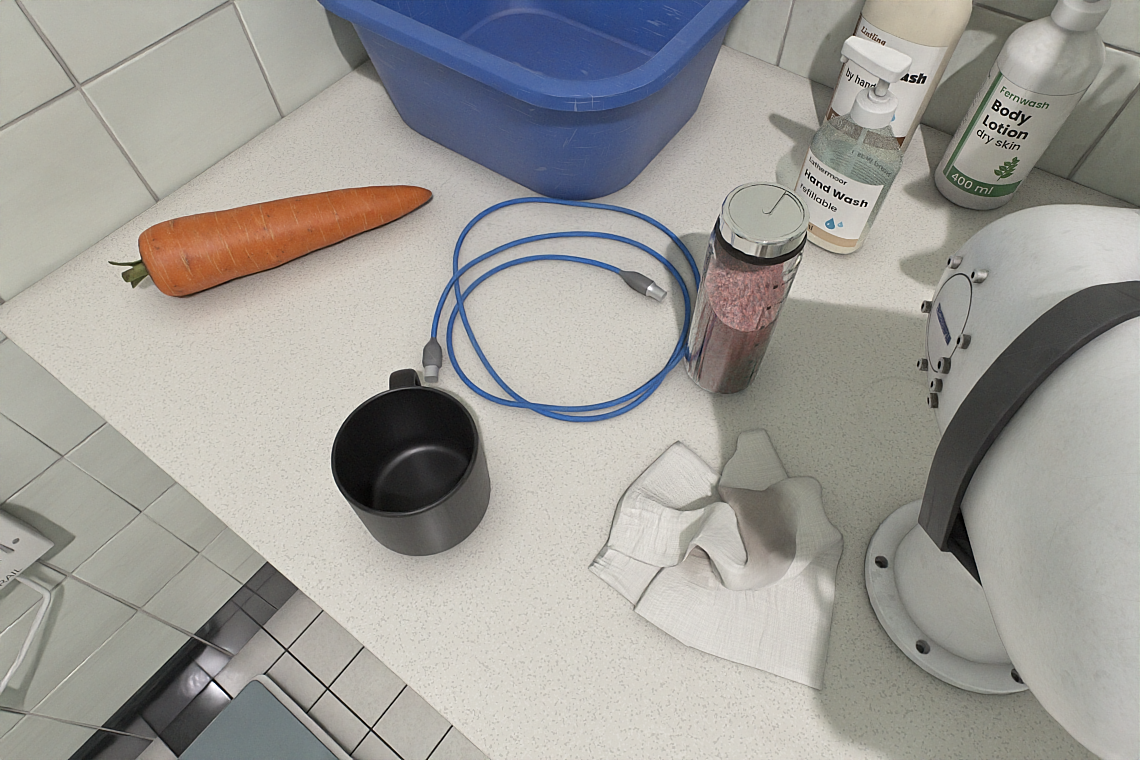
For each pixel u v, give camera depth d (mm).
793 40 760
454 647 468
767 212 435
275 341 600
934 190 684
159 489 888
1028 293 226
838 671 458
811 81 774
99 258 650
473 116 644
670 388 571
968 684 444
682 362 584
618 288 626
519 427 554
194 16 634
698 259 643
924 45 600
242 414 563
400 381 492
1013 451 207
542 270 638
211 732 1146
